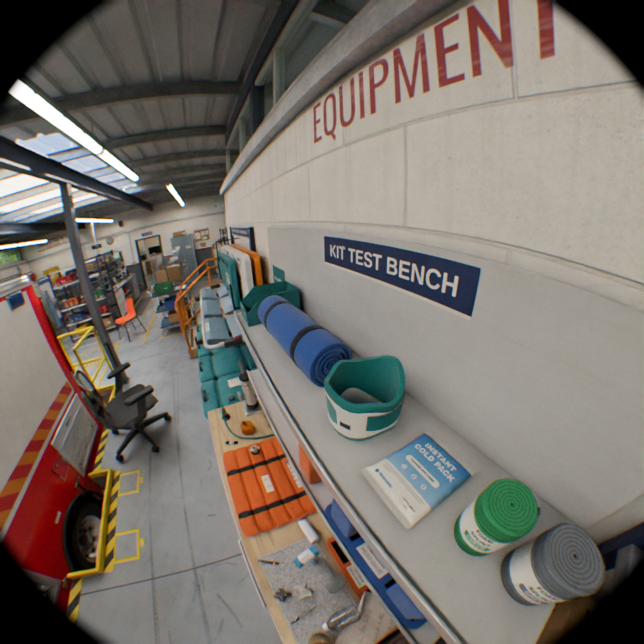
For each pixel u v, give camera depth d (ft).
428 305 1.398
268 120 2.632
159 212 23.260
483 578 0.539
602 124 0.354
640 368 0.414
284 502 2.917
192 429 7.435
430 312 1.396
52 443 3.758
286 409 1.603
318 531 2.546
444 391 1.413
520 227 0.824
